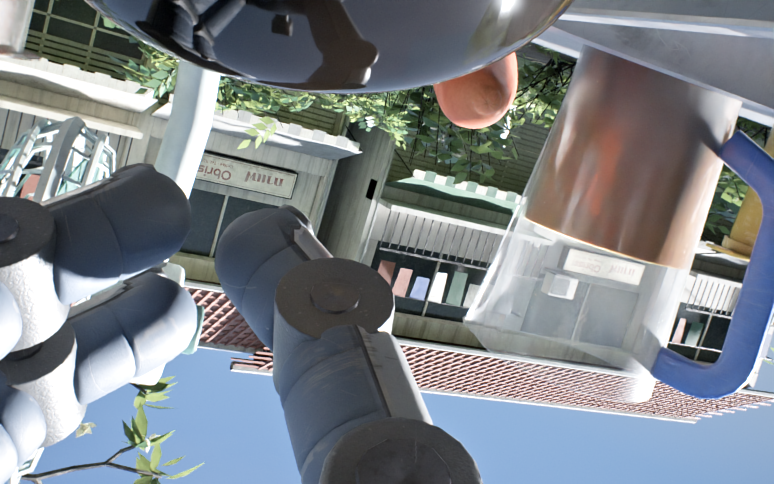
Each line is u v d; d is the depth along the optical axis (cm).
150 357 14.7
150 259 13.5
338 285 13.4
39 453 40.4
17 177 36.8
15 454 13.0
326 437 11.5
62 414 13.9
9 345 12.0
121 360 14.3
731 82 36.1
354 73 9.9
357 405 11.6
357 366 12.1
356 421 11.5
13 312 11.8
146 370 14.8
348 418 11.6
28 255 11.8
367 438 11.2
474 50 10.2
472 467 11.0
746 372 51.0
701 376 52.3
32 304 12.3
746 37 35.1
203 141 42.9
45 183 36.4
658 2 25.3
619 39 33.1
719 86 35.9
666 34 33.7
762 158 50.8
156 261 13.6
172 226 13.5
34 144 38.9
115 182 13.3
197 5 9.2
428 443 11.2
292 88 10.2
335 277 13.6
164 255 13.6
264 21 9.2
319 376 12.2
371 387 11.9
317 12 9.1
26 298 12.2
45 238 12.1
